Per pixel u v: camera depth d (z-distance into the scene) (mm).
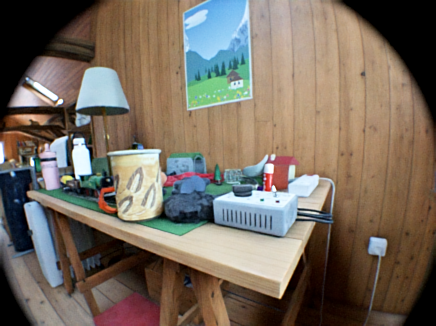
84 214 542
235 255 302
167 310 518
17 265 1487
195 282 428
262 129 1134
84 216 533
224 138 1283
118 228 432
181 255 329
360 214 940
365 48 773
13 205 1657
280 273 252
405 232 835
